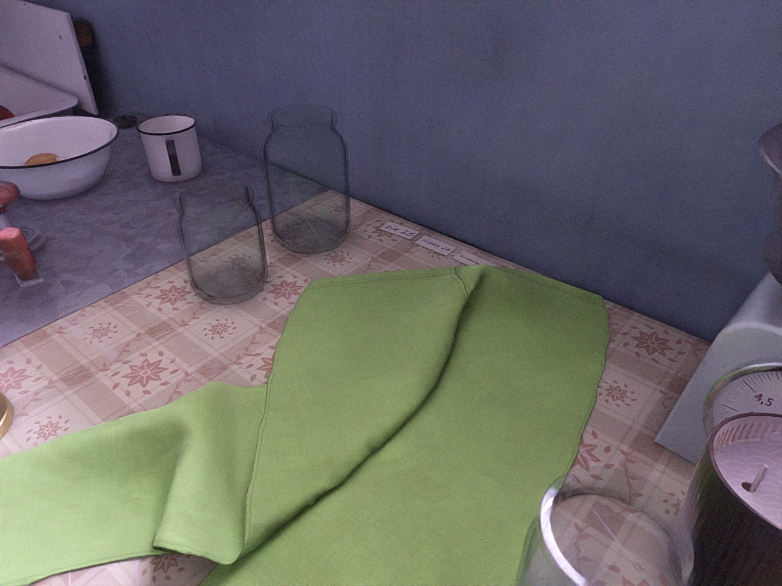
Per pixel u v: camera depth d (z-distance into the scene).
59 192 0.838
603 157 0.612
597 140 0.608
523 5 0.594
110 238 0.765
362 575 0.398
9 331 0.610
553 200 0.674
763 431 0.367
